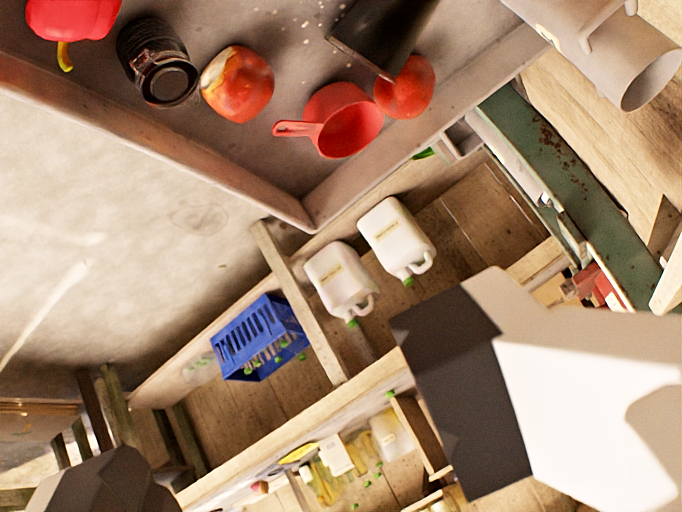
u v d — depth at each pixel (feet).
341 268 7.193
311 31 1.778
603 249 2.182
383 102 2.142
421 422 6.931
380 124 2.119
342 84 1.990
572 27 1.530
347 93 1.963
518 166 2.861
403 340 0.183
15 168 4.909
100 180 5.615
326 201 2.634
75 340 8.163
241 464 7.276
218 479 7.482
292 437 6.854
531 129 2.399
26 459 11.277
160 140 1.830
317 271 7.397
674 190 3.048
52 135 4.785
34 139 4.719
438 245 7.707
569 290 2.767
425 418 7.156
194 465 10.069
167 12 1.487
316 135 2.027
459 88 2.252
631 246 2.097
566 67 3.442
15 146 4.676
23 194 5.257
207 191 6.553
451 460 0.174
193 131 2.015
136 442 8.672
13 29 1.294
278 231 7.988
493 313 0.165
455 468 0.176
